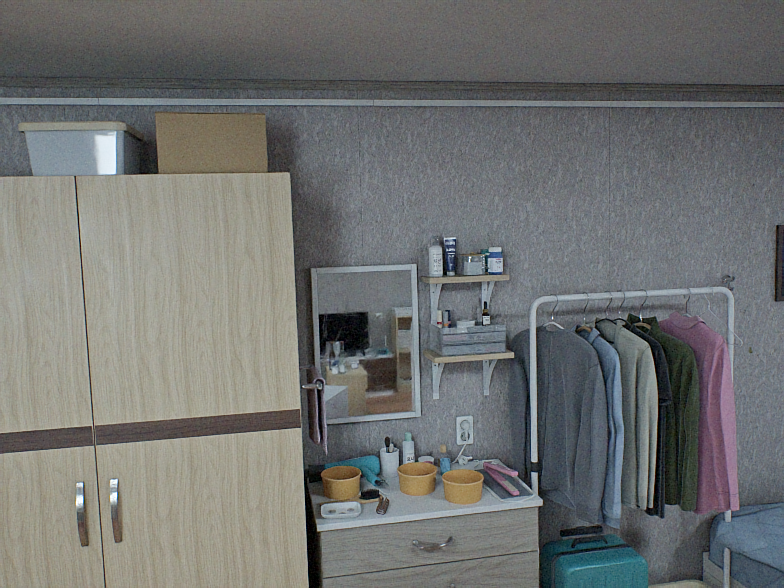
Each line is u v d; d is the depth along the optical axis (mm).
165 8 1703
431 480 2481
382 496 2446
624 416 2541
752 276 3025
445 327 2641
